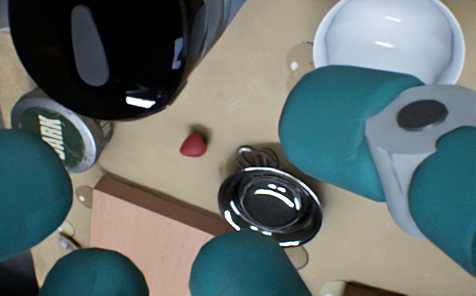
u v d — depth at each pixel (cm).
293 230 56.7
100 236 66.3
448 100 7.2
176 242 62.5
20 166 8.1
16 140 8.4
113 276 9.6
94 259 9.8
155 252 64.9
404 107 7.4
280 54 46.5
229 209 57.0
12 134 8.5
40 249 76.9
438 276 56.8
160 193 61.9
